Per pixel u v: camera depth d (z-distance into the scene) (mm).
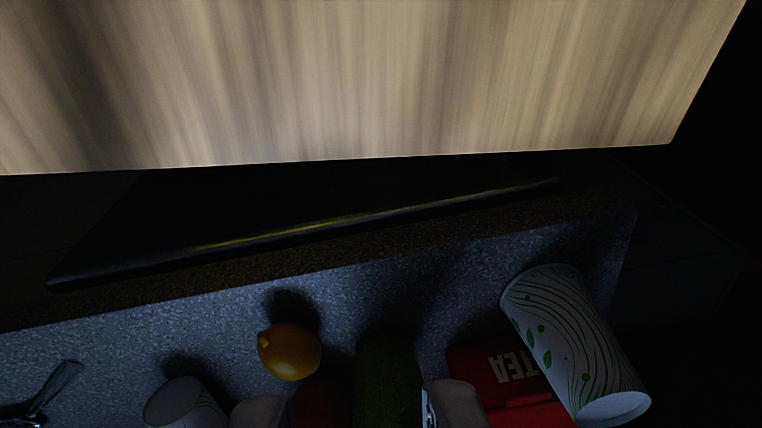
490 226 307
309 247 331
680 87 233
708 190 1155
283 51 202
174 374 371
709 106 1240
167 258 367
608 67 222
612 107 238
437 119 233
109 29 190
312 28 197
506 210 320
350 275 309
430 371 406
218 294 310
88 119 216
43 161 229
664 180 1230
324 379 368
